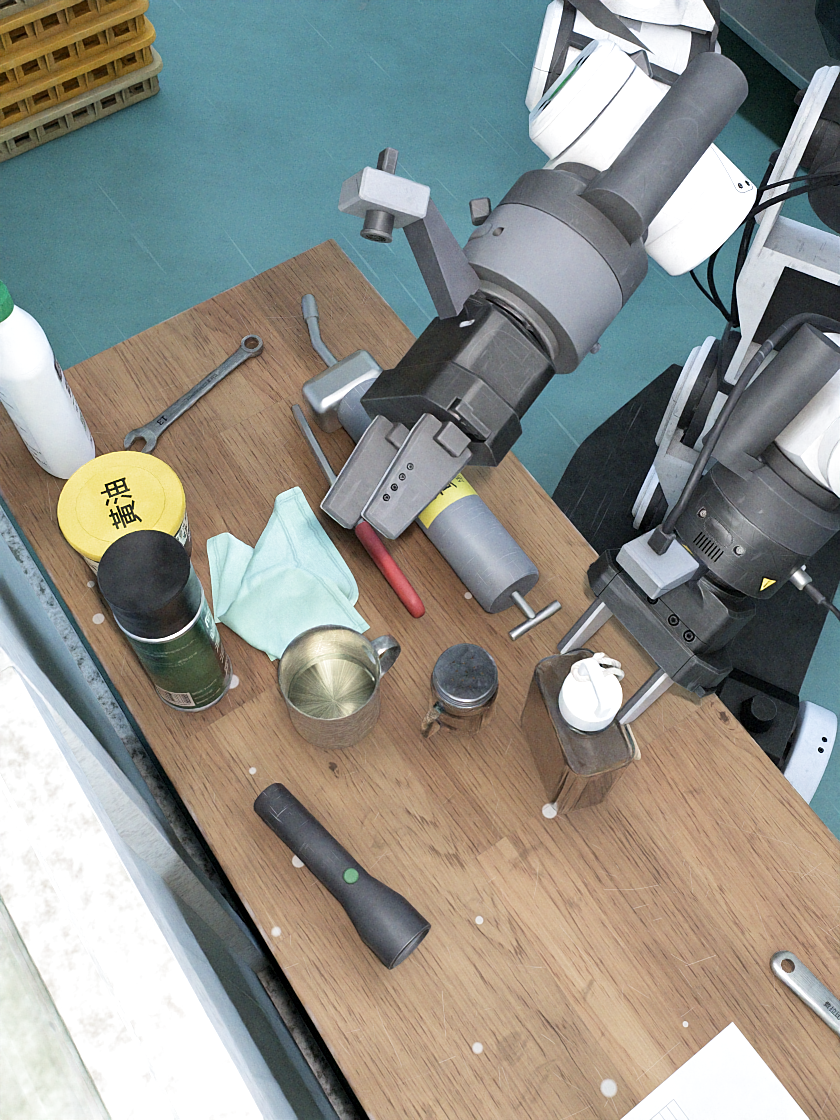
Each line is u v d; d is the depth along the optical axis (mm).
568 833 891
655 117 558
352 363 1028
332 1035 821
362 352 1033
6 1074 448
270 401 1073
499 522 969
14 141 2262
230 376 1085
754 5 2243
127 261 2177
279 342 1105
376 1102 802
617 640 967
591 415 2033
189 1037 455
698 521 728
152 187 2264
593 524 1738
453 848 884
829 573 1706
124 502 921
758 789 910
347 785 905
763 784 912
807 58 2176
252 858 878
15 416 947
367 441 607
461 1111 800
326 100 2385
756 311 1099
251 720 929
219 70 2420
